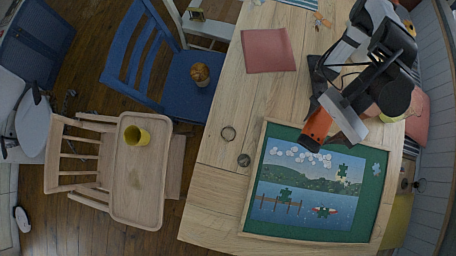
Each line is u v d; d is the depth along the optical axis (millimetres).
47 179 569
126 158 732
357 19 411
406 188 980
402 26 242
